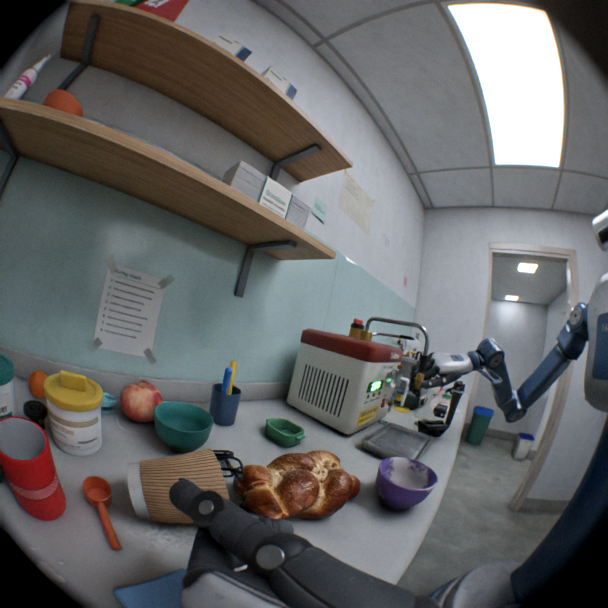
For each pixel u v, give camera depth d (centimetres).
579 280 84.7
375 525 22.4
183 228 50.5
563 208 93.6
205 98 41.0
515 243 131.5
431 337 171.0
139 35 16.8
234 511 8.1
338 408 58.5
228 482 28.3
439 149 119.0
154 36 18.7
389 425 62.9
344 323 104.3
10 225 18.0
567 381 79.6
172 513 14.6
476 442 211.1
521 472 118.9
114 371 40.2
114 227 38.2
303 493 23.1
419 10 32.6
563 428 70.0
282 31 57.8
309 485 24.4
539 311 224.6
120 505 14.2
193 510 8.1
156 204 43.3
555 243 103.5
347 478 27.4
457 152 113.8
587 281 78.2
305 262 82.3
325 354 65.9
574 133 36.5
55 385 18.7
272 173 66.1
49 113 10.4
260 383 70.7
